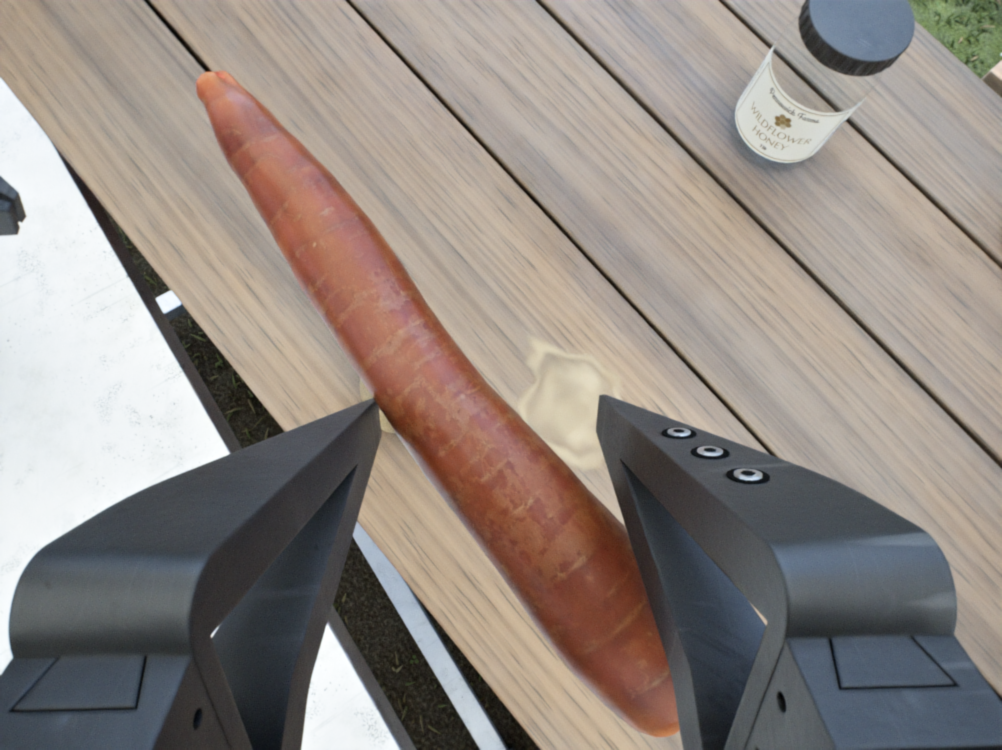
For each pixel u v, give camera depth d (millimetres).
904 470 459
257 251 464
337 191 140
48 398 512
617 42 529
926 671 68
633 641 122
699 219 496
